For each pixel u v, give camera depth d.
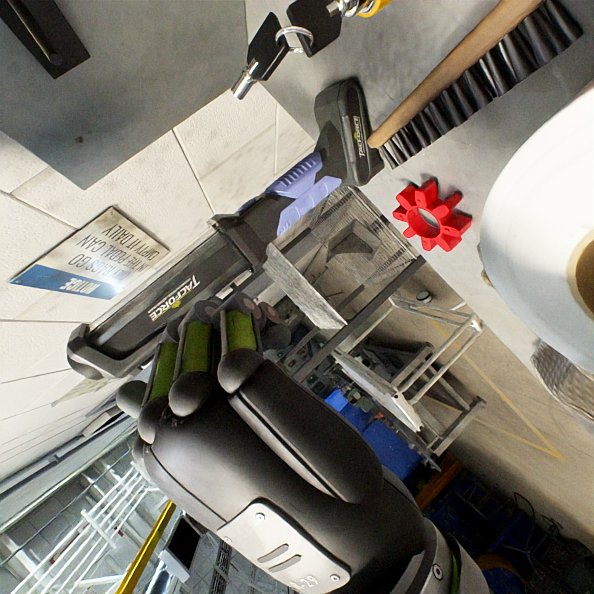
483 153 0.216
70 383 0.946
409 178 0.291
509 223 0.117
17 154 0.287
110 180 0.396
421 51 0.198
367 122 0.281
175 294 0.250
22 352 0.587
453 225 0.265
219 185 0.615
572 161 0.086
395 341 3.825
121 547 5.470
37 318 0.530
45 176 0.328
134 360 0.249
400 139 0.234
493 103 0.188
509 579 5.014
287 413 0.089
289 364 11.912
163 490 0.109
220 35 0.300
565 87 0.156
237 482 0.091
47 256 0.418
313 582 0.094
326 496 0.092
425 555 0.094
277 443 0.090
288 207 0.272
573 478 2.656
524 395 2.255
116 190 0.419
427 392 3.646
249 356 0.093
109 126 0.293
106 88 0.262
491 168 0.219
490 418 3.180
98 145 0.301
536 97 0.169
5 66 0.202
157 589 3.906
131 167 0.404
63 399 1.013
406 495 0.102
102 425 1.857
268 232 0.271
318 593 0.097
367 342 4.725
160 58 0.275
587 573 3.916
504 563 5.047
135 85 0.278
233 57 0.333
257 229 0.265
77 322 0.653
